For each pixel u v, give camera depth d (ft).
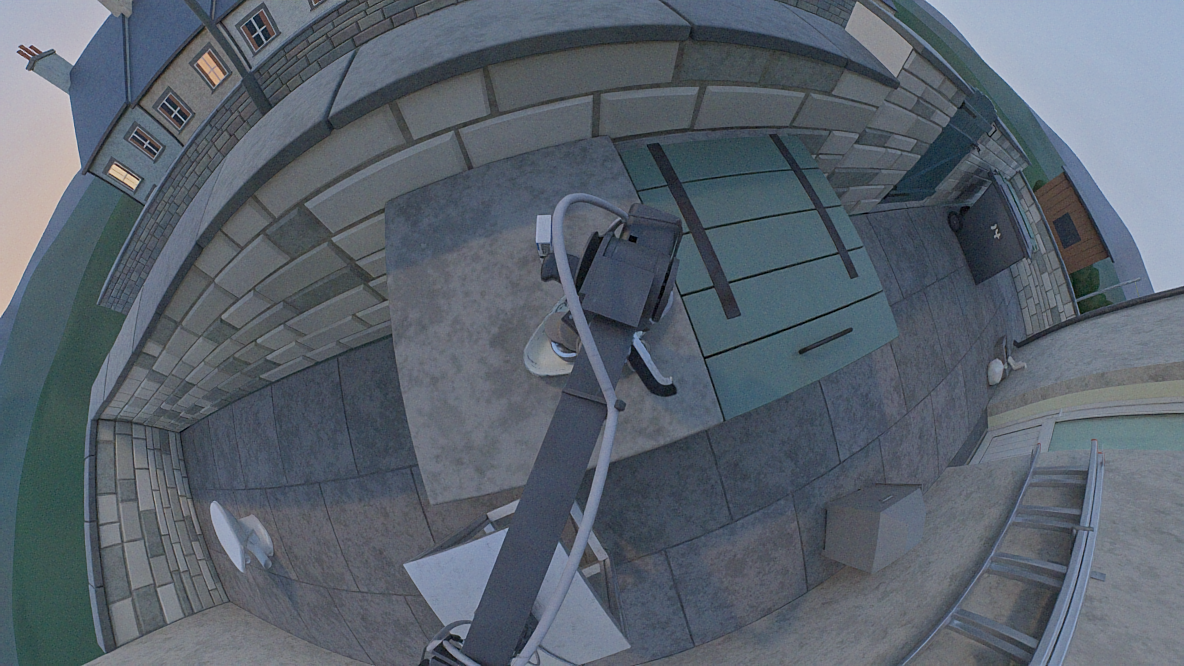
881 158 3.680
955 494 3.252
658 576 4.205
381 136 1.862
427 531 4.274
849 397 4.831
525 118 2.244
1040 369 2.477
